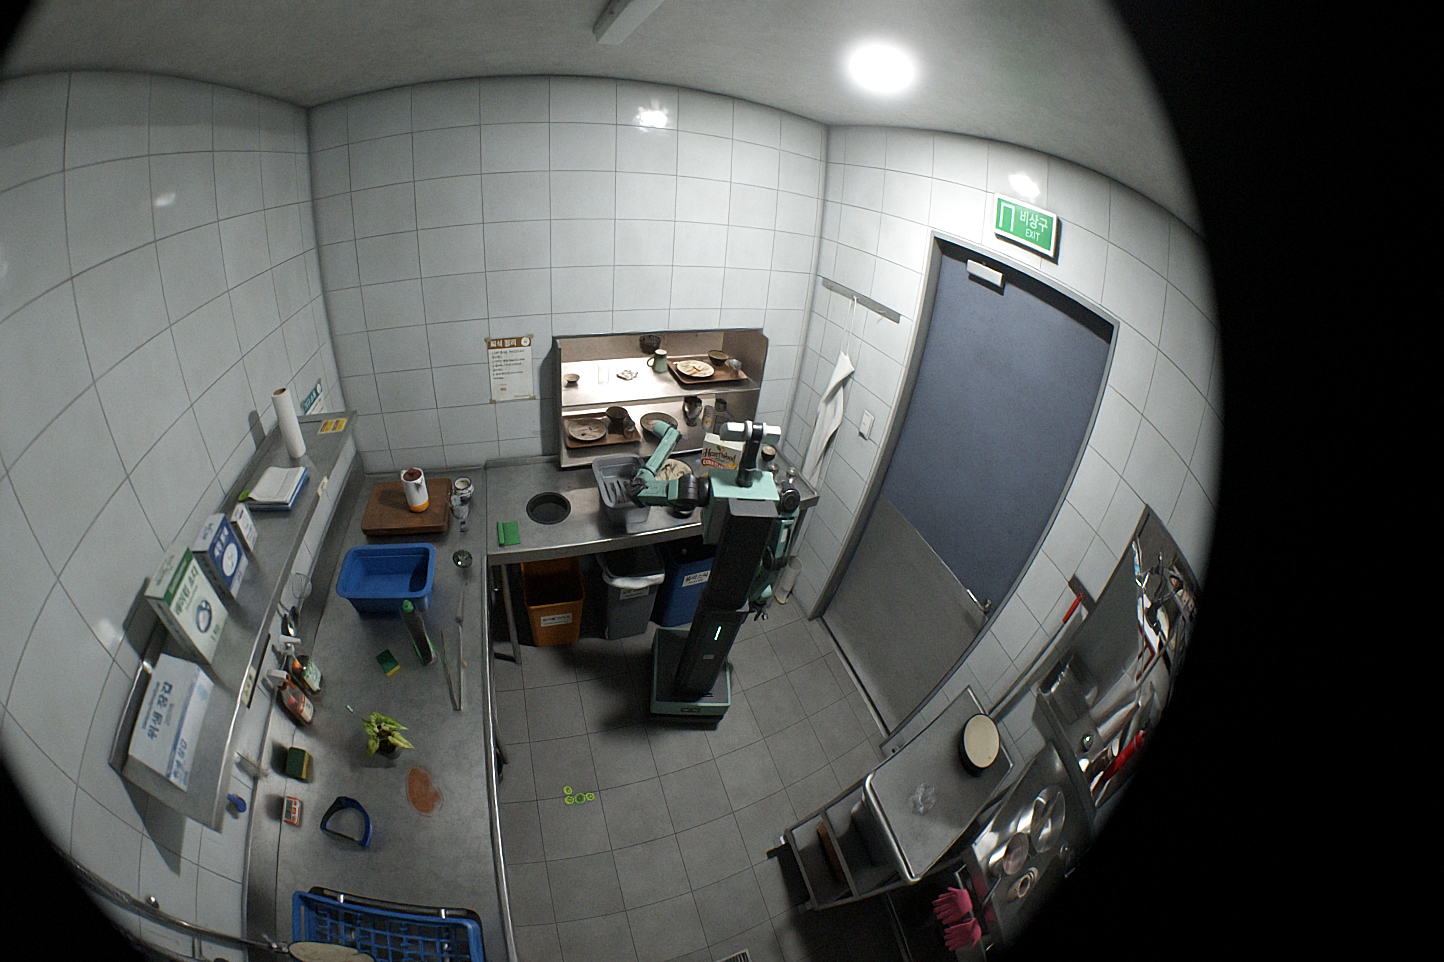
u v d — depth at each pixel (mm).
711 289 2014
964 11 275
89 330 389
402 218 1628
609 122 1601
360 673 1167
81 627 271
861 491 1820
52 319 275
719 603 1413
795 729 1632
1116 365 394
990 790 466
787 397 2394
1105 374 449
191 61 471
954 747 698
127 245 481
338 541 1641
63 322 308
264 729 786
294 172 1295
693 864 1133
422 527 1751
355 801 768
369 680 1150
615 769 1591
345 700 1067
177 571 489
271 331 1217
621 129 1622
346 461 1894
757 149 1730
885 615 1653
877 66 729
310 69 891
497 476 2150
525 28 930
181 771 292
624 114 1593
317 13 565
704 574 2105
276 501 907
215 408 876
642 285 1950
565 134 1599
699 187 1783
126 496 491
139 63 320
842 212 1762
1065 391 681
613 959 764
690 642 1546
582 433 2361
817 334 2126
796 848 978
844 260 1818
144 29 238
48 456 267
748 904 898
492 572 2471
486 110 1499
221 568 635
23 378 203
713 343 6345
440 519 1811
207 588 573
